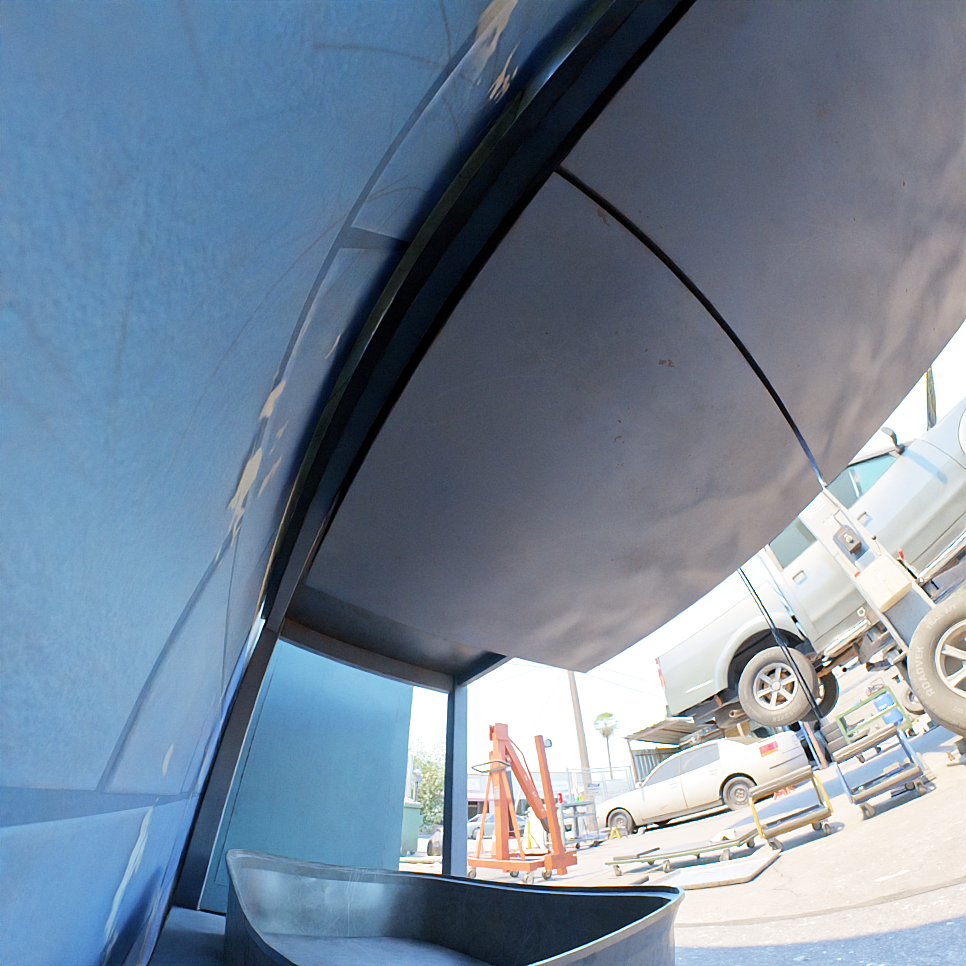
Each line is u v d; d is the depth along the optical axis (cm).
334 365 30.7
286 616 75.8
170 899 35.7
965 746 56.5
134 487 7.4
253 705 56.3
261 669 63.1
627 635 48.4
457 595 41.3
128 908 10.4
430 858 277.2
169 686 15.6
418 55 6.5
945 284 15.7
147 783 13.5
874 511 195.4
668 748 860.7
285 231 8.6
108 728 8.2
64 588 5.1
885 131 10.1
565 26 14.2
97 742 7.3
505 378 26.4
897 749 167.5
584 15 15.5
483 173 29.4
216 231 5.6
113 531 6.9
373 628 76.6
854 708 253.0
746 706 228.5
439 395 27.2
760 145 14.0
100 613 7.0
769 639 261.2
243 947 10.7
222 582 23.6
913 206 12.8
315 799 63.9
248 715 54.2
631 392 26.7
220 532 18.8
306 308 15.3
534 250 20.8
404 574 39.2
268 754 66.5
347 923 29.6
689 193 17.3
